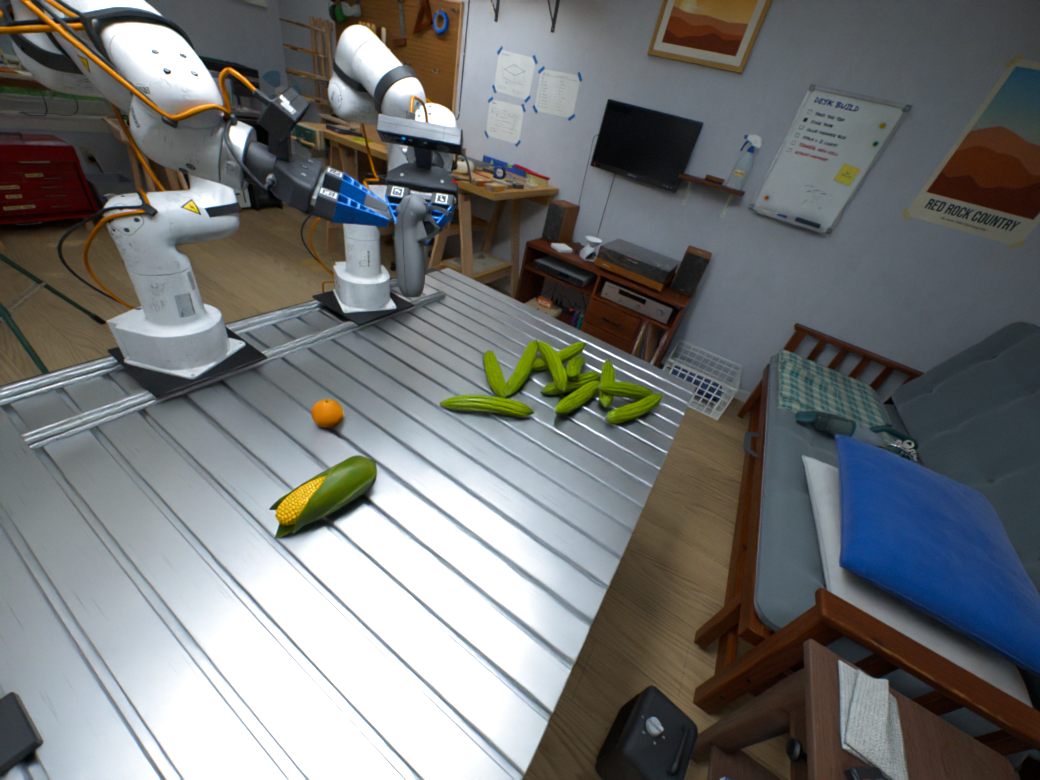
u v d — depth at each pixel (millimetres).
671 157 2091
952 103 1570
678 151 2063
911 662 686
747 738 823
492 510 628
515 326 1128
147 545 466
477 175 2282
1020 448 1227
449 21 2439
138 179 2389
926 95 1597
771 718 756
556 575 551
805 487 1261
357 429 686
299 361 798
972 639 744
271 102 395
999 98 1502
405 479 625
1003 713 645
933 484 996
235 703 381
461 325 1064
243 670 394
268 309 2188
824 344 2092
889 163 1738
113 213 530
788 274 2114
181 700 366
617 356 1116
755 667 903
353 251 893
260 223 3145
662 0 1899
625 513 667
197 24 2748
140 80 364
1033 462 1173
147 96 370
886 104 1658
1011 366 1485
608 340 2370
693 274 2129
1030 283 1667
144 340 625
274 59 3229
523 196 2225
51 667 363
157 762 339
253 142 456
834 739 590
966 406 1518
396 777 357
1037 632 706
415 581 502
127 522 481
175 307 625
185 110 385
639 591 1321
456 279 1311
